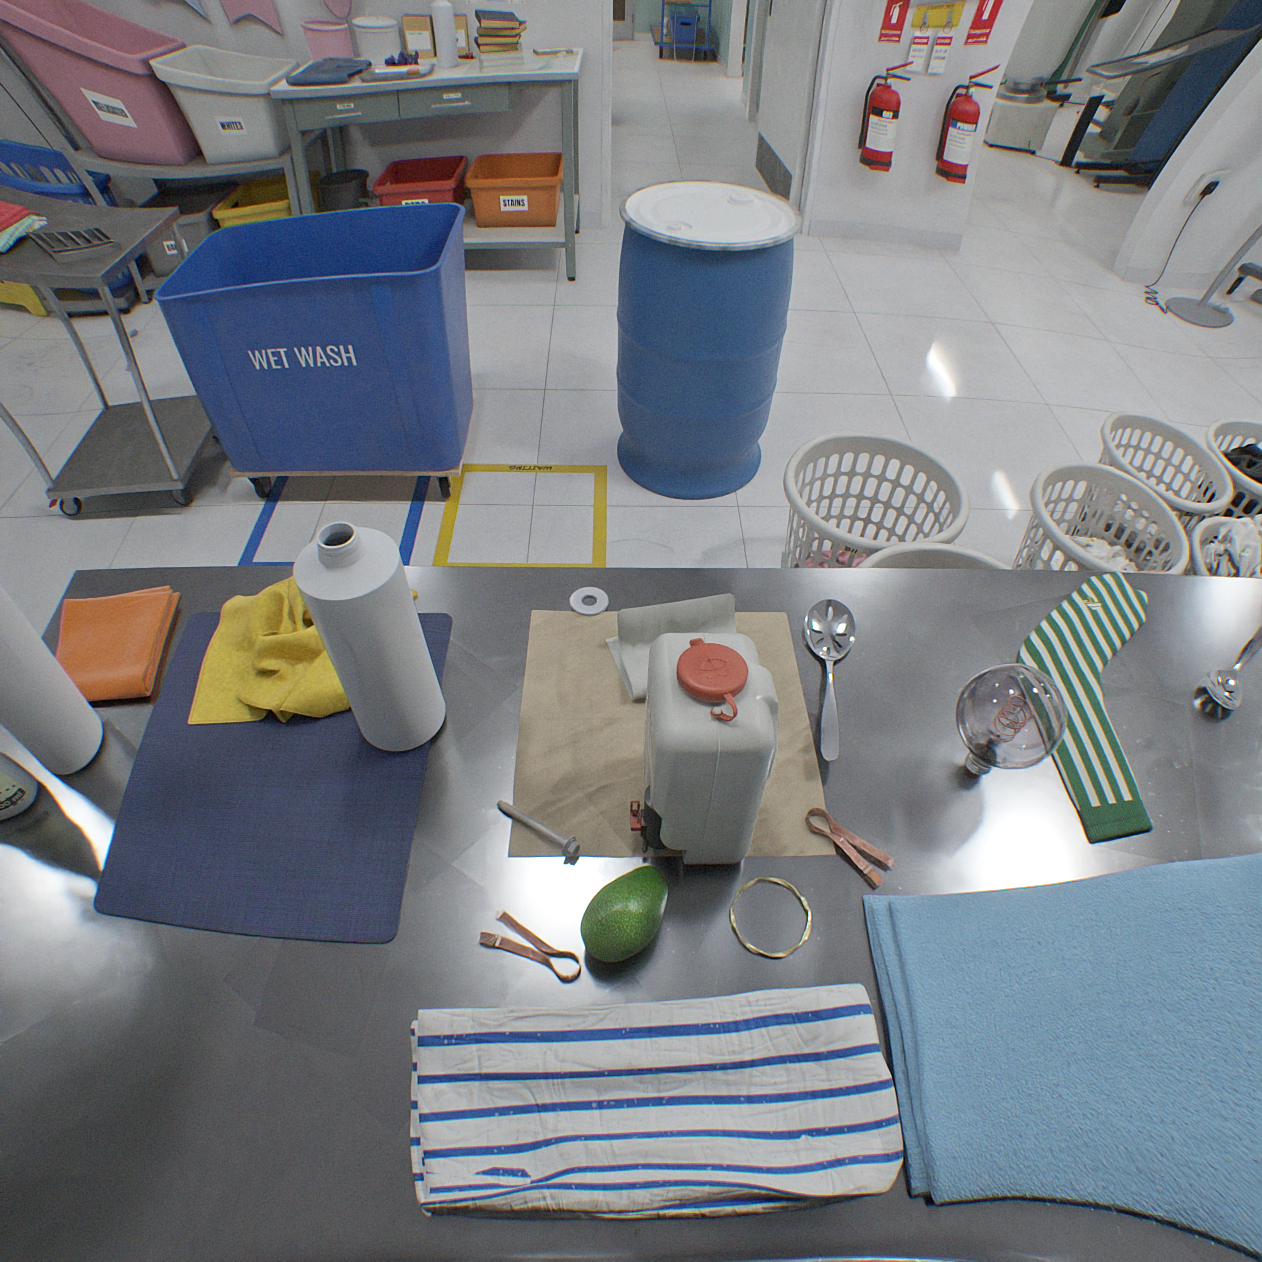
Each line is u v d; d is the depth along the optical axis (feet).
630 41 24.357
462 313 6.745
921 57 9.456
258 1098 1.714
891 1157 1.597
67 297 10.009
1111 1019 1.820
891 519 7.422
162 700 2.492
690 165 13.934
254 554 6.897
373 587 1.878
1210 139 10.508
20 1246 1.586
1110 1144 1.636
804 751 2.440
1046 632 2.782
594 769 2.377
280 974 1.944
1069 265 12.118
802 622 2.801
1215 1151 1.658
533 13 9.119
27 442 6.383
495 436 8.130
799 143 11.014
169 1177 1.605
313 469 6.977
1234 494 6.237
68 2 9.232
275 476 7.627
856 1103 1.689
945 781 2.384
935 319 10.151
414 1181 1.620
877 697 2.589
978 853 2.227
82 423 8.368
